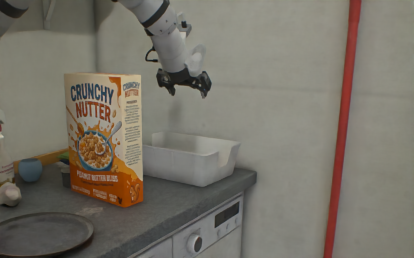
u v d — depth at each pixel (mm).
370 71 1125
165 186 1235
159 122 1542
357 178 1210
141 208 1074
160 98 1515
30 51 1396
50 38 1450
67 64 1528
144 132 1589
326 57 1178
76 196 1158
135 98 1031
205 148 1394
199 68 1113
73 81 1094
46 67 1458
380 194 1186
